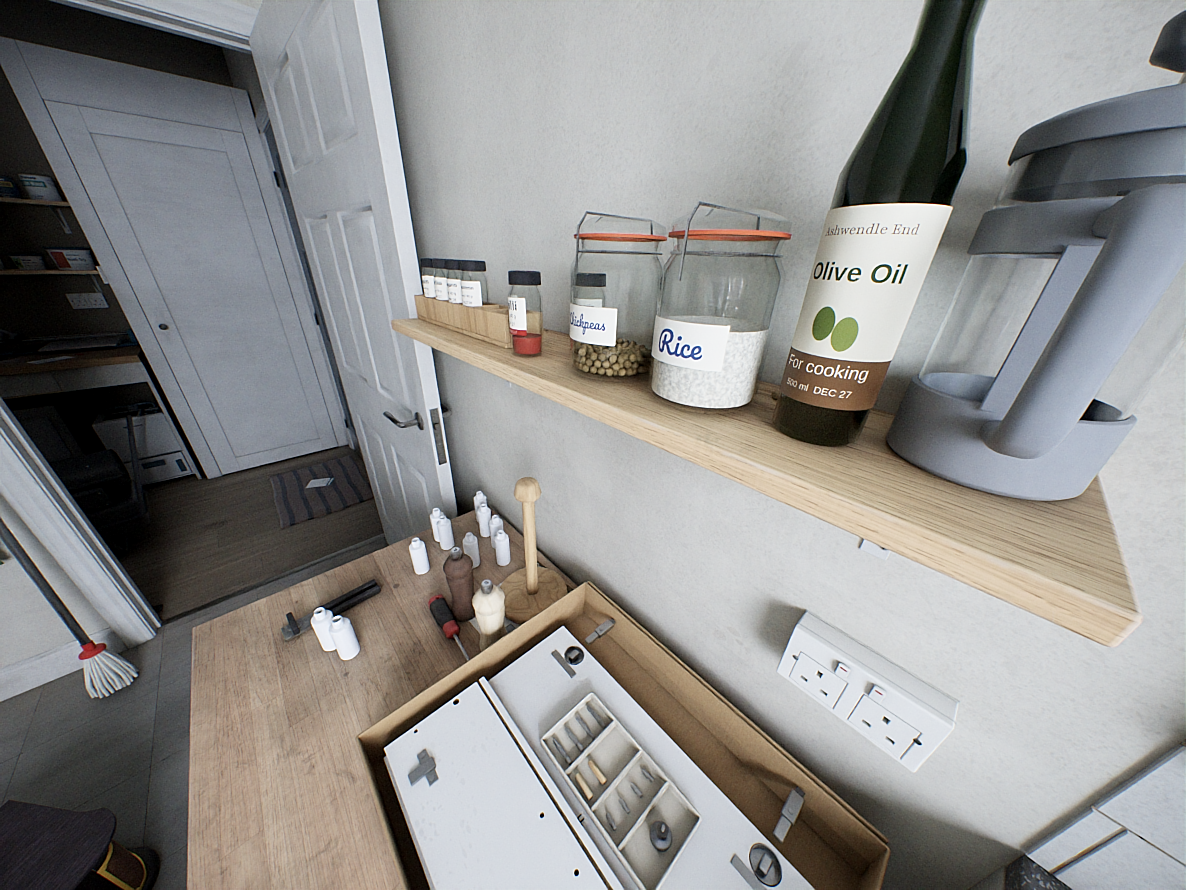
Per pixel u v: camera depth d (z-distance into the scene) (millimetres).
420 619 761
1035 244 183
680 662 608
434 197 859
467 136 700
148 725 1223
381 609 779
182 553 1916
